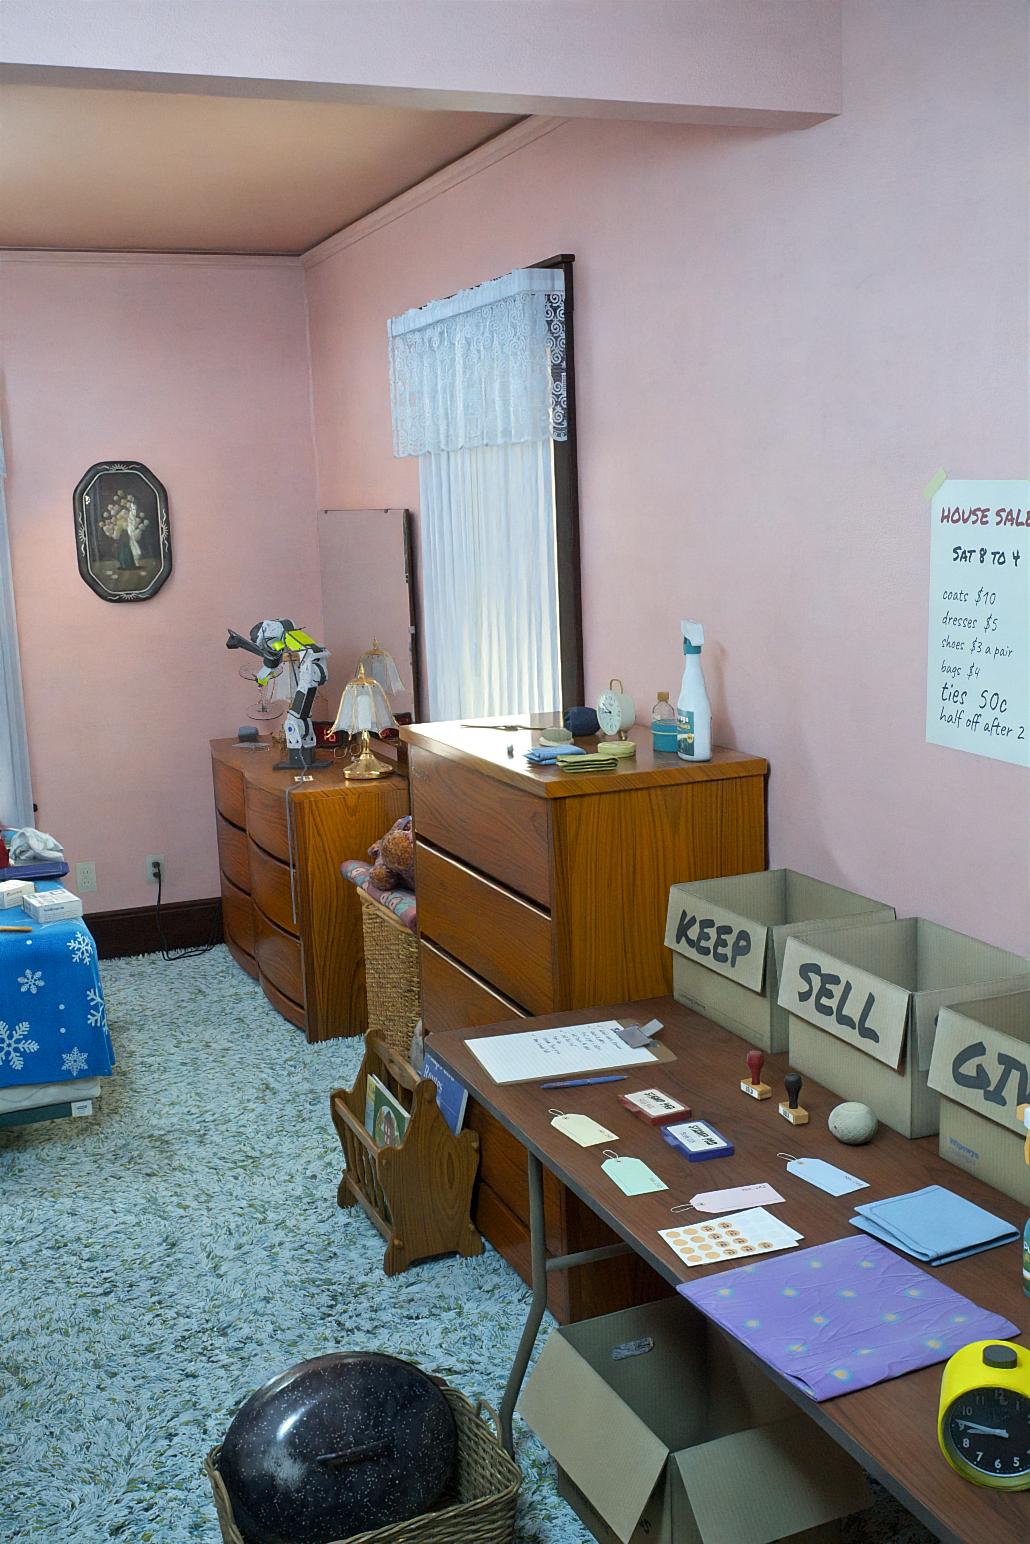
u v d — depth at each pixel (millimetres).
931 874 2687
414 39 2418
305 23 2355
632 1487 2334
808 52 2668
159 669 5941
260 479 5979
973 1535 1431
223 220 5185
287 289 5913
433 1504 2681
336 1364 2614
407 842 4294
